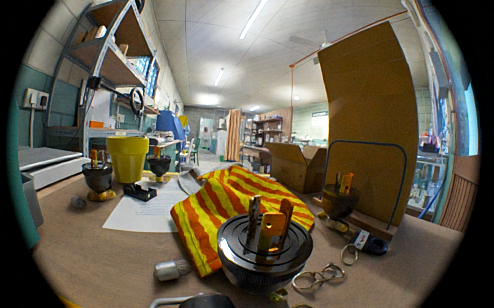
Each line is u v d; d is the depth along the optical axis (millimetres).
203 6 1233
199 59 2791
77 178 163
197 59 2787
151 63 1039
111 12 337
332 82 210
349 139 191
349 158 191
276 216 58
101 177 129
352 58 156
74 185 135
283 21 1466
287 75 3300
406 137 100
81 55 337
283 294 62
